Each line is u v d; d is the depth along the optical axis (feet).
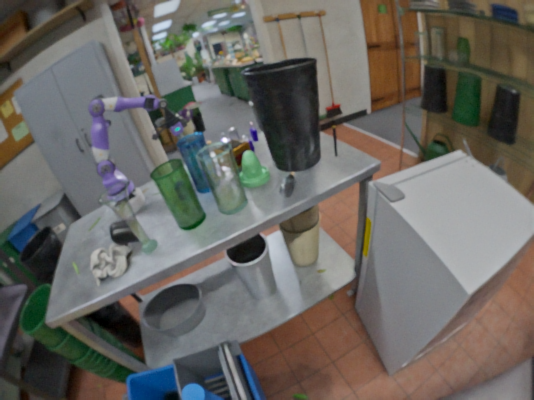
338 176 2.516
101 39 5.033
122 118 5.539
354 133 9.343
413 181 2.191
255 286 3.670
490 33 2.760
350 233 5.481
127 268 2.152
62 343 2.108
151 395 2.755
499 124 3.184
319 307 4.281
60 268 2.392
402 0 7.883
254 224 2.246
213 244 2.164
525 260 3.200
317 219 3.765
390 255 2.288
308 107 2.272
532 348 1.872
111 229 2.164
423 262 1.712
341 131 9.713
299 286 4.028
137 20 8.697
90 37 4.824
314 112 2.359
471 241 1.469
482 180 1.910
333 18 7.491
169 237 2.378
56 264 2.696
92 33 4.785
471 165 2.135
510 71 2.815
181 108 13.530
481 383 1.444
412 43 9.470
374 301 3.016
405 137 8.312
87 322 2.716
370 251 2.840
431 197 1.958
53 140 4.840
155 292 4.568
